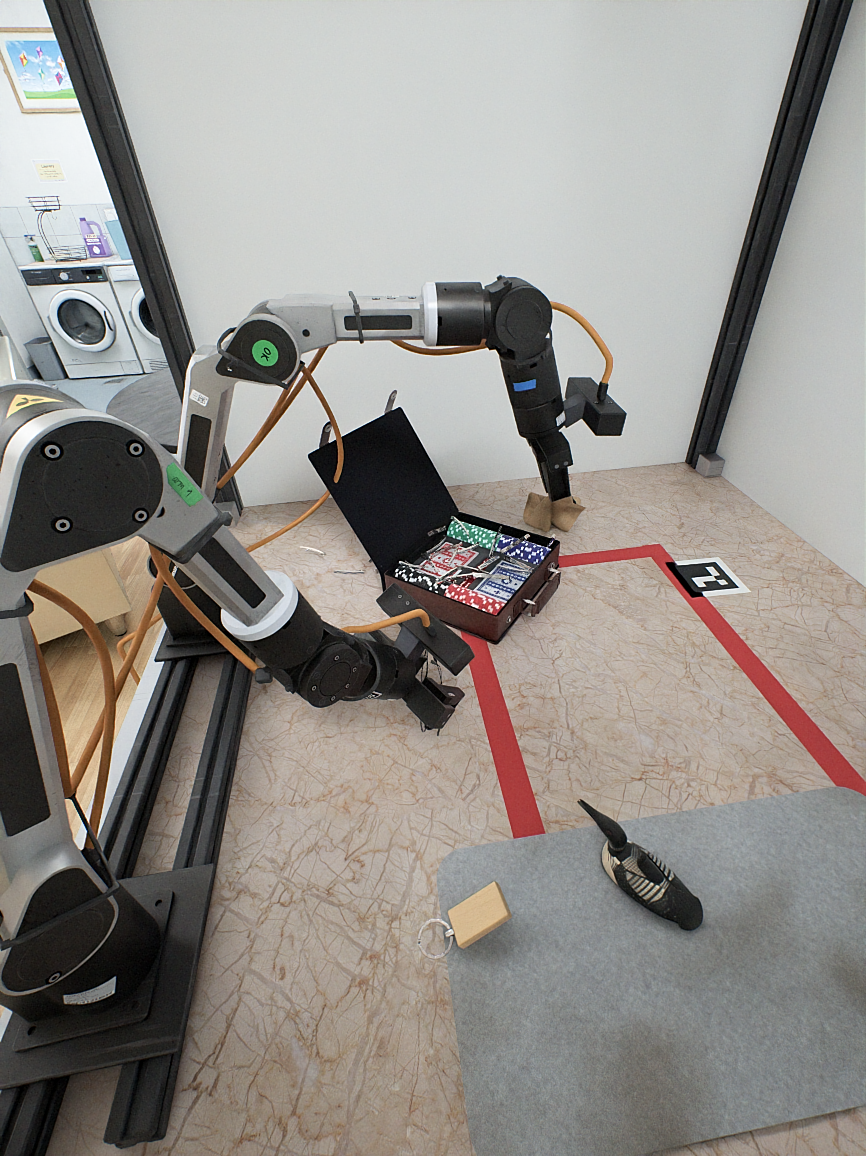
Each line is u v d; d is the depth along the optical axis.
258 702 0.672
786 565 0.859
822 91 0.782
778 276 0.905
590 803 0.549
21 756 0.282
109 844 0.507
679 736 0.610
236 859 0.517
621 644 0.730
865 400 0.773
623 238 0.891
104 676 0.414
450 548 0.859
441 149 0.786
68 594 1.722
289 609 0.387
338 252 0.843
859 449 0.791
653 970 0.432
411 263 0.867
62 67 3.930
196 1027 0.416
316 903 0.483
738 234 0.914
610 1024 0.406
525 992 0.423
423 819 0.542
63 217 4.429
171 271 0.821
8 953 0.299
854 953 0.437
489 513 1.024
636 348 1.004
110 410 1.709
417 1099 0.380
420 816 0.545
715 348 1.024
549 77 0.757
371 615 0.797
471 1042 0.400
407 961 0.445
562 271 0.907
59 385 4.509
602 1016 0.410
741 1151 0.356
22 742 0.279
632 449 1.132
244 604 0.361
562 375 1.014
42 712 0.284
